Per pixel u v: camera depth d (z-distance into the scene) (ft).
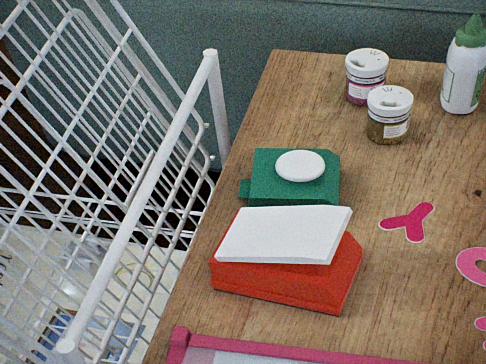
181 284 2.468
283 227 2.275
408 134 2.833
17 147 5.436
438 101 2.935
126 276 3.640
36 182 2.270
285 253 2.193
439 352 2.259
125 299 2.567
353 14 3.260
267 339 2.321
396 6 3.200
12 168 5.307
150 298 2.811
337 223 2.218
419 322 2.327
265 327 2.348
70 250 3.696
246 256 2.247
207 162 3.224
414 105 2.929
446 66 2.773
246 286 2.377
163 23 3.494
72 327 2.100
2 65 6.030
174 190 2.863
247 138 2.870
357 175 2.720
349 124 2.885
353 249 2.376
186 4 3.395
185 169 2.930
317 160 2.545
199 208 4.977
